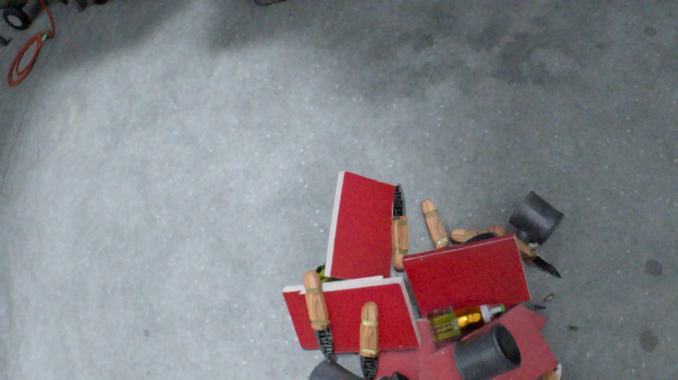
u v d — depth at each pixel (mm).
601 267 639
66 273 637
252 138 762
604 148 728
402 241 649
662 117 751
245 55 853
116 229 683
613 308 609
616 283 626
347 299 547
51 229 681
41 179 740
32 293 610
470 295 568
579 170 712
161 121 791
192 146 760
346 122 768
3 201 714
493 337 468
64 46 945
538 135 743
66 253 657
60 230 680
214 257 661
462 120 761
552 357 528
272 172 729
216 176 729
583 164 717
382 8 889
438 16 871
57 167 753
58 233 677
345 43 850
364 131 758
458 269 559
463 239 650
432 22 864
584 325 601
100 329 590
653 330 589
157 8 959
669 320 594
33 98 864
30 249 657
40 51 956
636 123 747
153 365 569
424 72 809
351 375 530
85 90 852
